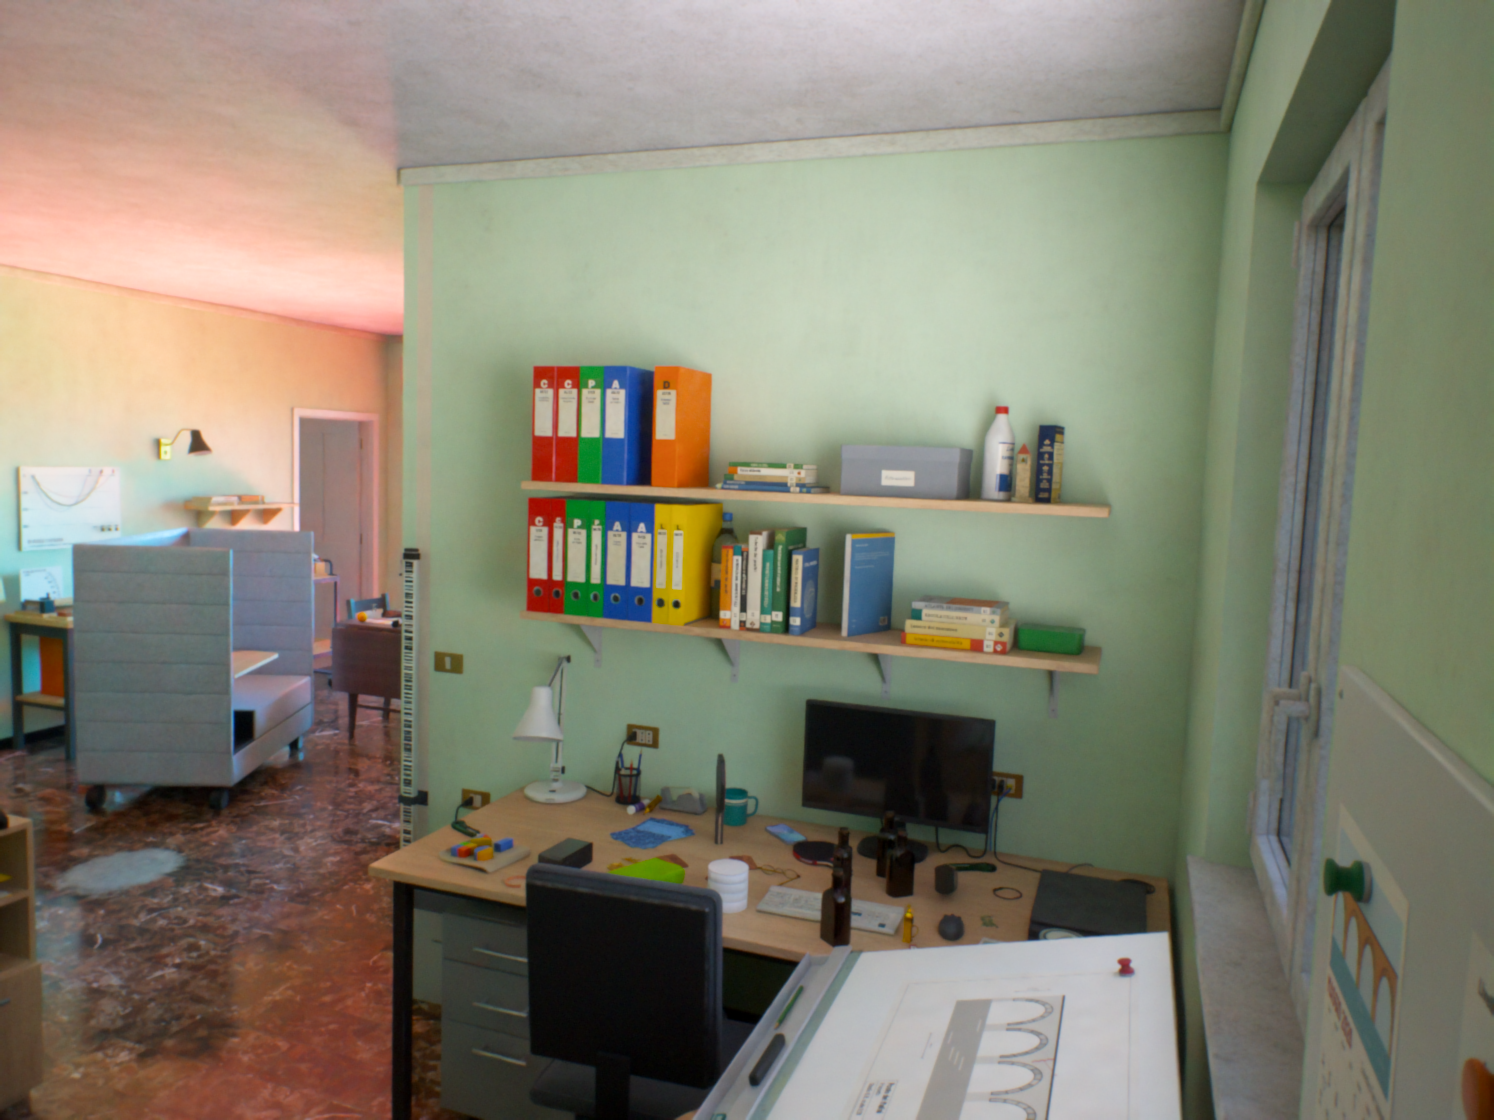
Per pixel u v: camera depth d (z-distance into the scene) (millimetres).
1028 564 3067
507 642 3692
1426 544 649
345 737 6830
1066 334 2985
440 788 3835
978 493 3101
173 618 5290
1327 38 1301
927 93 2758
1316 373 1848
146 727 5332
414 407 3752
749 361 3313
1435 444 645
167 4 2368
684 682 3471
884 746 3048
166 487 7254
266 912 4250
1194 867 2034
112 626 5276
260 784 5835
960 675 3159
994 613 2849
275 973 3765
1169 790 2981
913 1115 1540
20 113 3214
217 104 3057
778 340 3276
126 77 2857
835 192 3181
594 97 2879
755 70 2638
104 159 3710
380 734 6930
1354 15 1234
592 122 3097
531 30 2438
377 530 9280
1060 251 2975
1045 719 3083
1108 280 2937
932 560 3162
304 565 6494
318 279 6232
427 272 3693
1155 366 2912
